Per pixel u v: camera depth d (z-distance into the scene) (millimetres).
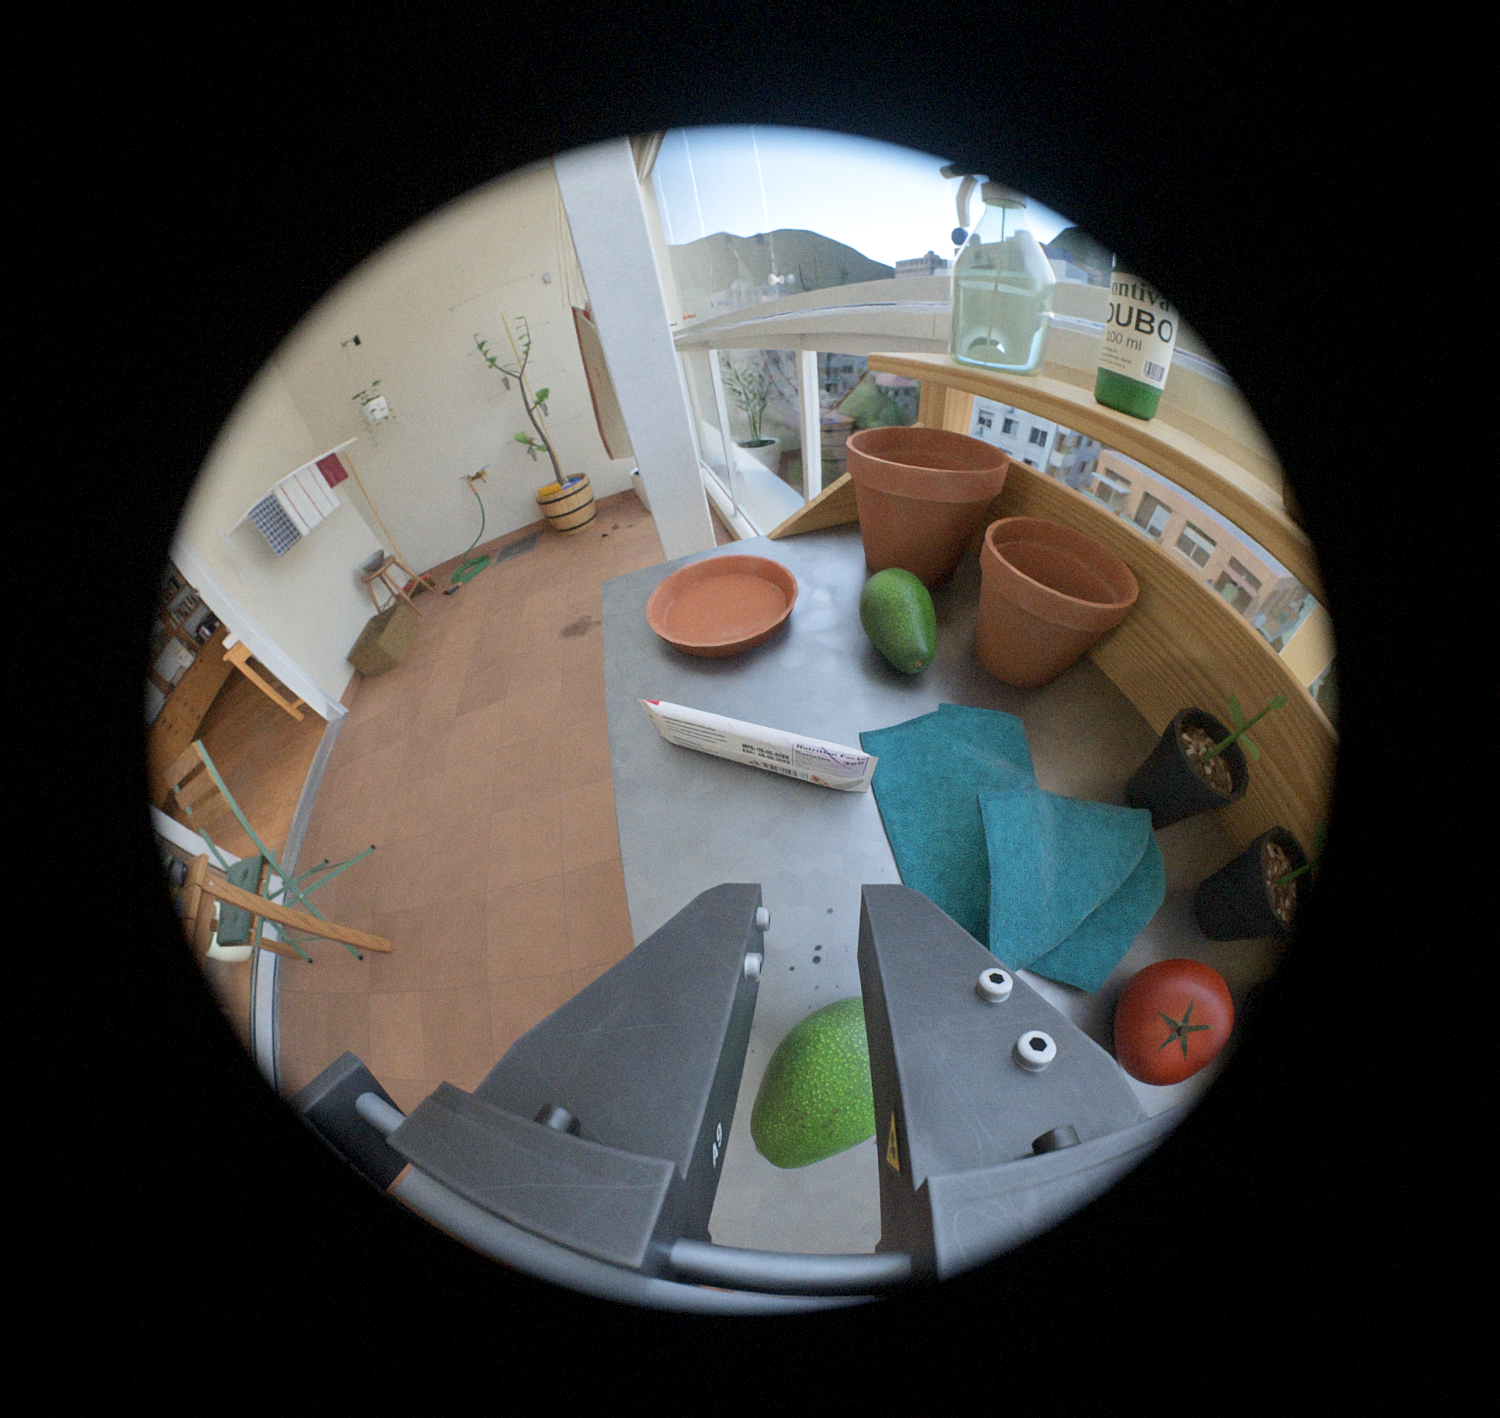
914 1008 52
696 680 302
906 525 278
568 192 159
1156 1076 76
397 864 1159
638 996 59
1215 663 152
